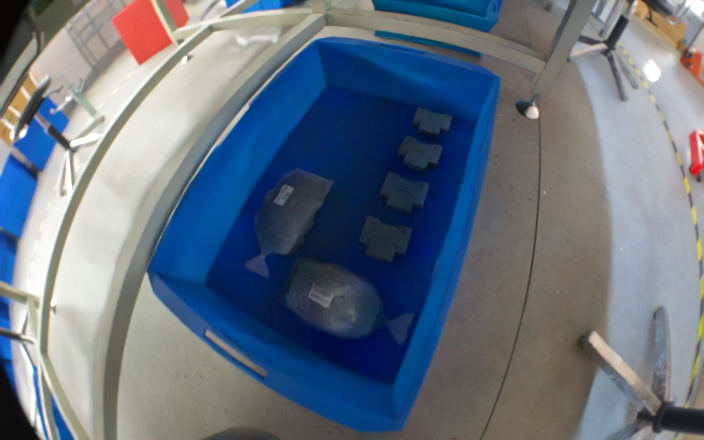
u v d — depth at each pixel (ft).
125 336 0.687
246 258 1.309
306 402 0.658
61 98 2.227
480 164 1.051
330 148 1.629
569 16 0.996
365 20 1.600
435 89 1.600
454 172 1.563
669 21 1.073
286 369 0.746
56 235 0.739
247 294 1.224
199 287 1.116
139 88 1.384
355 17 1.592
